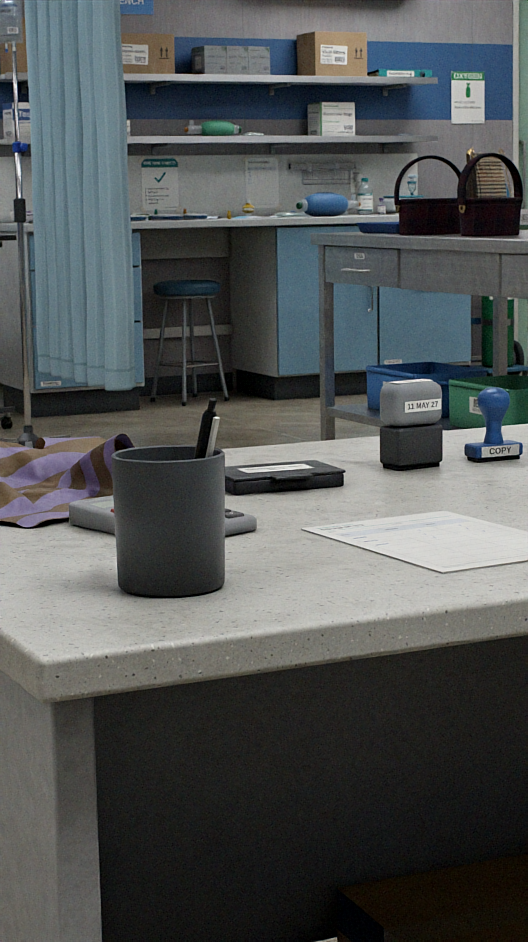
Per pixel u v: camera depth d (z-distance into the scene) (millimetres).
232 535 1482
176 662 1136
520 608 1244
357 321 8884
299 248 8693
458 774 2135
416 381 1813
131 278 6699
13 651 1144
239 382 9199
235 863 2021
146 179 8924
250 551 1415
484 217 5423
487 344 9483
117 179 6546
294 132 9242
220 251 9123
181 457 1315
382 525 1506
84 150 6693
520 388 5787
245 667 1158
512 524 1509
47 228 7159
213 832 2004
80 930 1177
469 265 5302
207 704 1979
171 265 9052
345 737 2061
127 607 1230
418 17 9458
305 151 9284
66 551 1428
